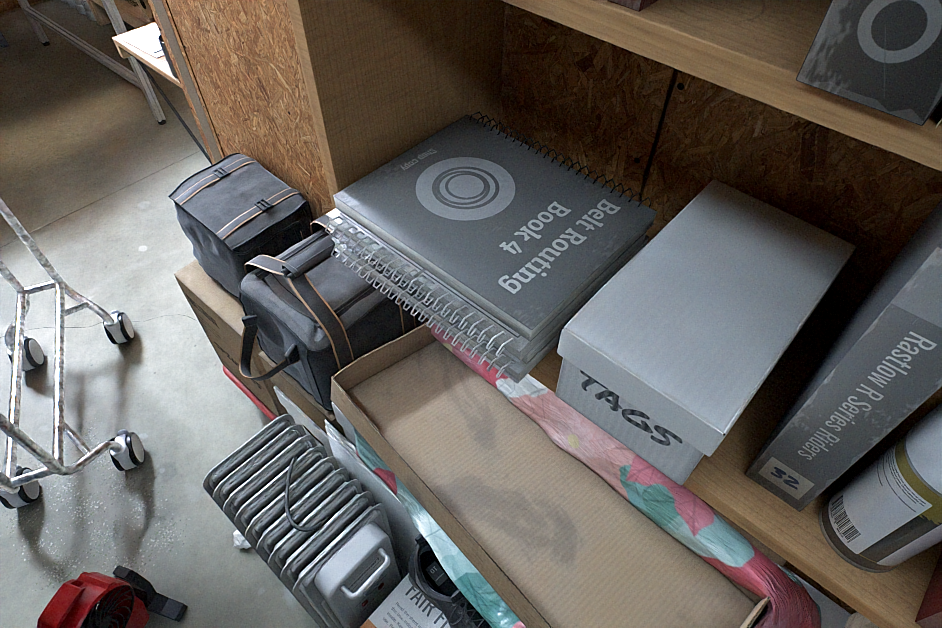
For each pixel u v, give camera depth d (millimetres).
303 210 1425
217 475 1202
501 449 1022
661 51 317
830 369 416
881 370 377
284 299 1168
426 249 604
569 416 1009
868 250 595
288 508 1137
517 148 717
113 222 2580
